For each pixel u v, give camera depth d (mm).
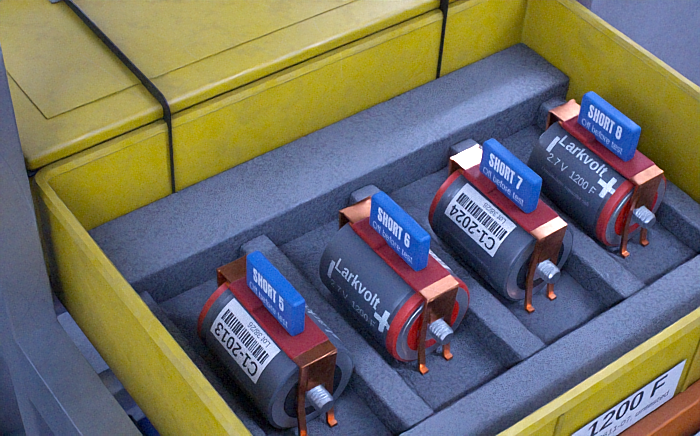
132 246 756
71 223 692
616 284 771
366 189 821
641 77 848
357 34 825
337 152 830
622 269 781
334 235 743
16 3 820
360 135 844
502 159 748
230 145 805
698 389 721
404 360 733
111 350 723
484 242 758
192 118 768
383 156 829
